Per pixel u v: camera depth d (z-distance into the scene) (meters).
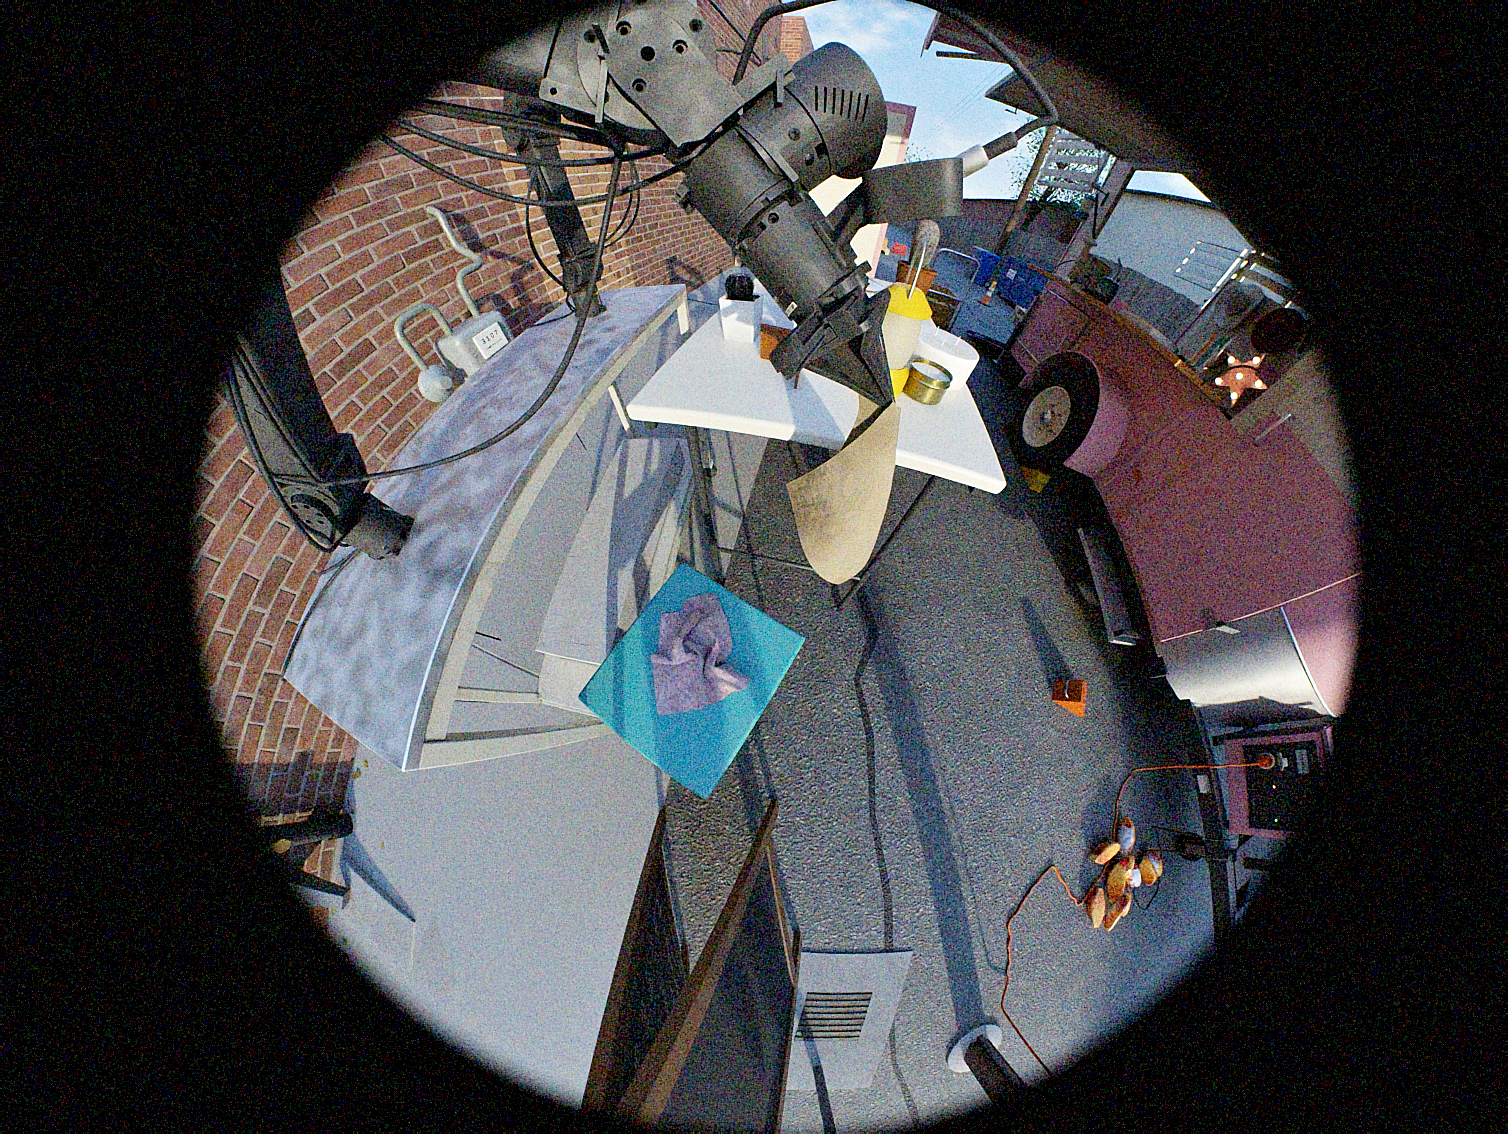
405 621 0.172
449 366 0.725
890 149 0.775
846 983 0.444
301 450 0.075
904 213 0.082
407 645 0.163
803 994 0.425
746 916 0.317
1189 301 1.415
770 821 0.596
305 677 0.119
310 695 0.114
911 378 0.405
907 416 0.401
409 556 0.201
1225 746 0.437
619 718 0.426
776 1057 0.167
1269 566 0.315
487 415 0.306
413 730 0.136
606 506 0.782
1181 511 0.641
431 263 0.512
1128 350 0.829
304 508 0.097
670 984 0.270
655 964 0.250
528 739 0.274
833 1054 0.298
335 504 0.120
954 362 0.408
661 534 0.866
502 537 0.246
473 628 0.212
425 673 0.157
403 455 0.268
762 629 0.518
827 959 0.488
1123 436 0.920
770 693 0.469
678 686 0.458
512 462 0.264
